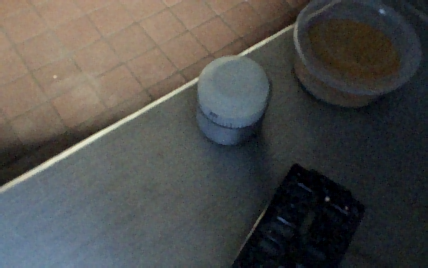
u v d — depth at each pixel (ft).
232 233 1.005
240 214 1.031
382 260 0.997
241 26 5.379
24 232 0.970
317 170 1.111
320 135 1.169
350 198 1.043
